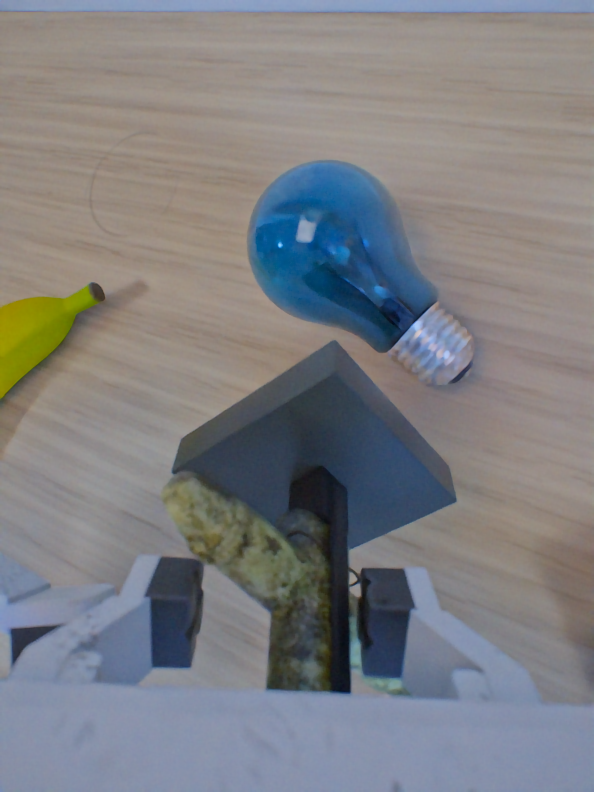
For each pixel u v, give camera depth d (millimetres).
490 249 229
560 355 213
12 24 369
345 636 127
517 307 221
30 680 93
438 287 235
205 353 274
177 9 315
